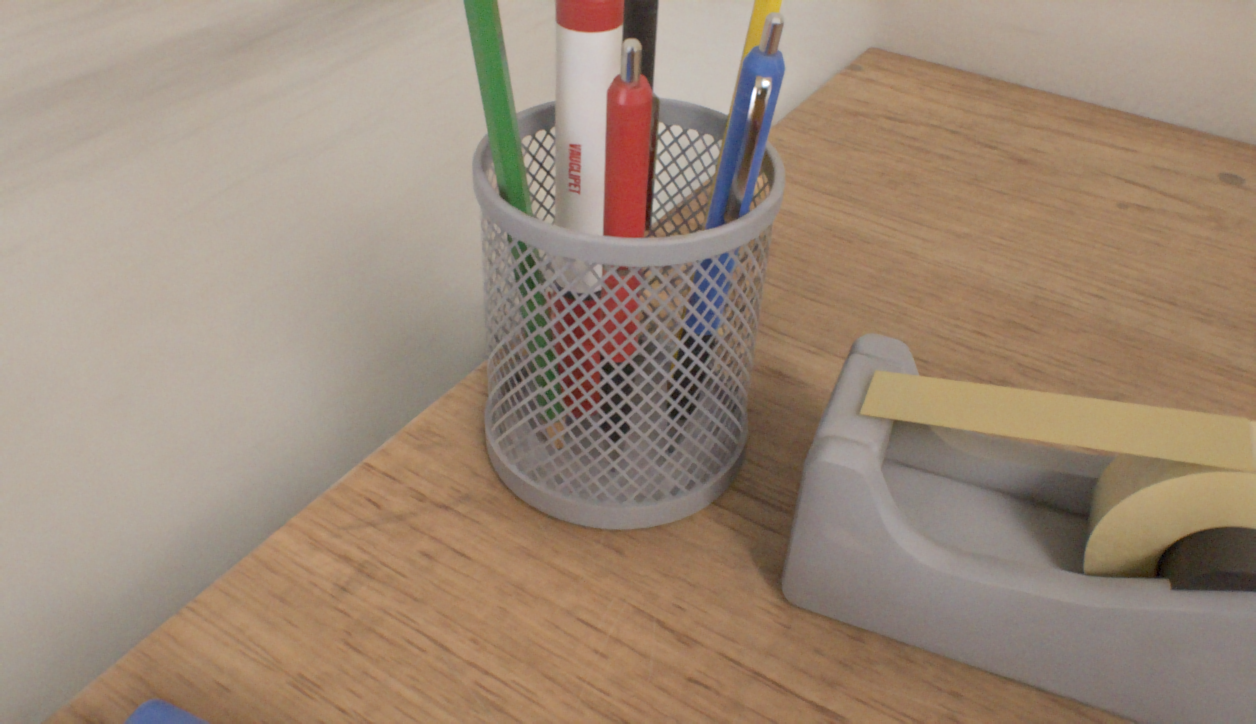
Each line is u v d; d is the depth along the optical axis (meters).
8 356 0.430
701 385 0.286
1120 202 0.475
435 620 0.282
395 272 0.626
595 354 0.325
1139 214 0.467
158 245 0.474
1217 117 0.534
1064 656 0.260
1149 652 0.249
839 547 0.269
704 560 0.302
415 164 0.606
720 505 0.319
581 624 0.283
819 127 0.523
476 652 0.275
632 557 0.302
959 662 0.278
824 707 0.266
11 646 0.484
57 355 0.450
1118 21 0.537
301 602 0.285
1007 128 0.530
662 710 0.264
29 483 0.461
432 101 0.599
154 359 0.495
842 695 0.269
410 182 0.608
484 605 0.287
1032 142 0.519
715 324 0.292
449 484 0.322
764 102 0.245
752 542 0.308
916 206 0.465
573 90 0.274
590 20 0.262
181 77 0.453
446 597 0.288
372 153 0.572
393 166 0.591
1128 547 0.259
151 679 0.265
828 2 0.614
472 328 0.720
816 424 0.350
